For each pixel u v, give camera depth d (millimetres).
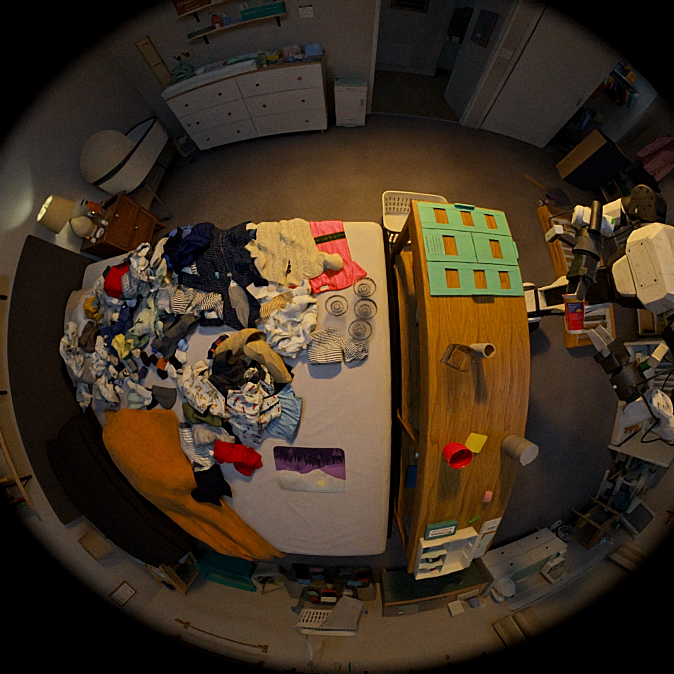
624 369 275
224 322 857
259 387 808
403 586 863
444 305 743
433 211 784
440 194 1617
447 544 567
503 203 1625
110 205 949
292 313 830
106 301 778
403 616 583
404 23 996
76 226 748
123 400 825
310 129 1578
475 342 727
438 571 532
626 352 294
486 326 735
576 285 445
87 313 773
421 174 1644
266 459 813
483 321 737
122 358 795
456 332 731
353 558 1192
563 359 1447
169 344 826
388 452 835
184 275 839
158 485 600
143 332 843
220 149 1700
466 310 742
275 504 777
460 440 681
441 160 1677
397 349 1456
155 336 876
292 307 819
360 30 687
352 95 1311
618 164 1004
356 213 1580
